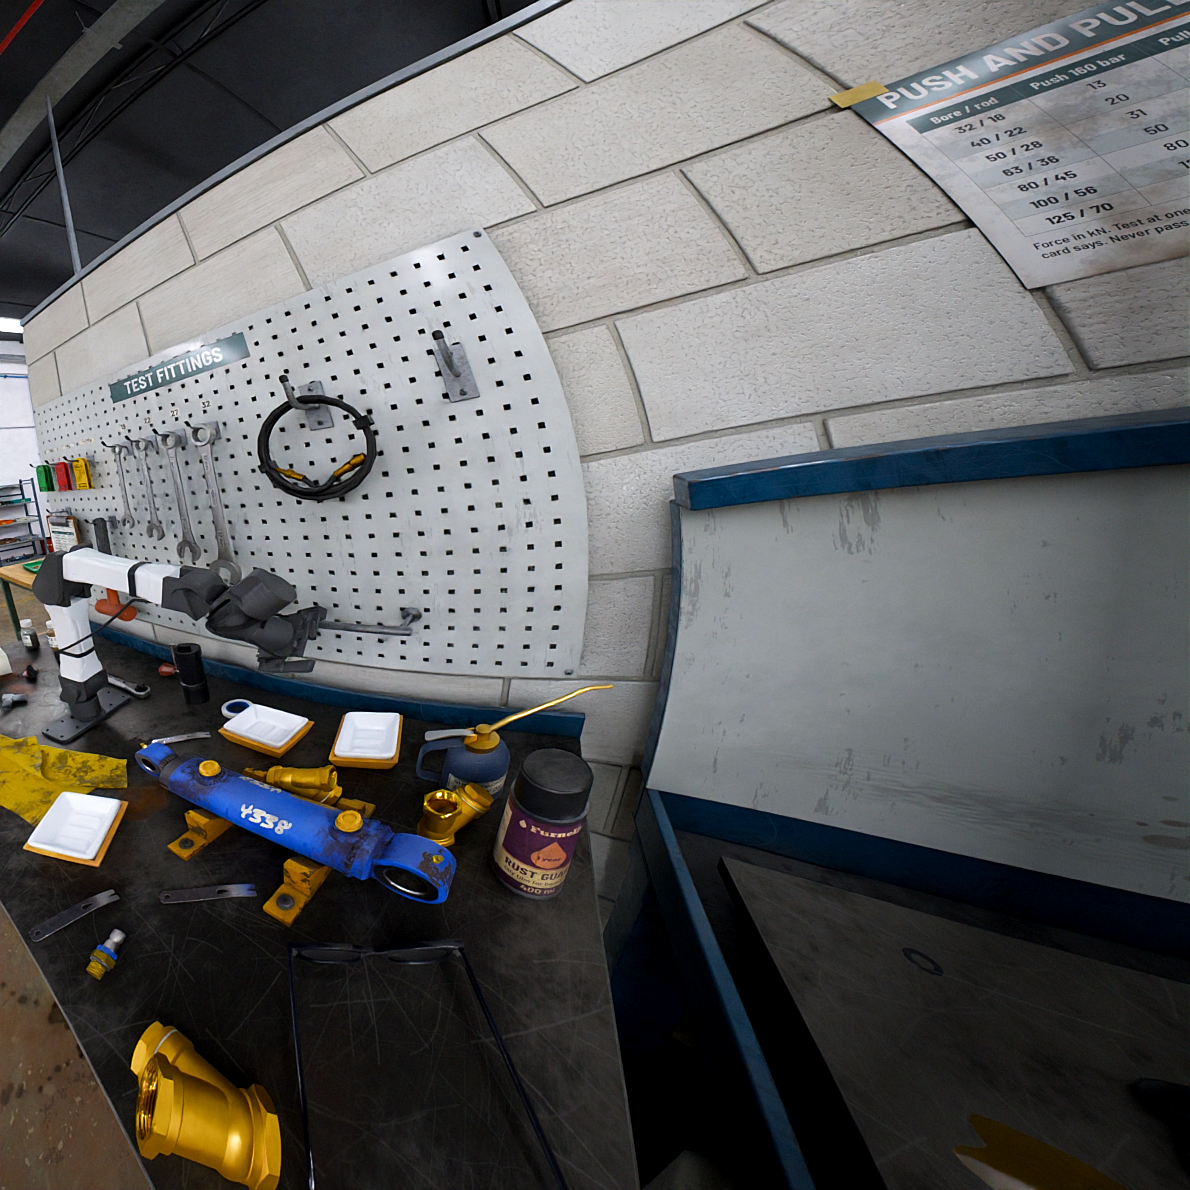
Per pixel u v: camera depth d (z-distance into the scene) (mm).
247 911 127
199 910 135
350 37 1273
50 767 426
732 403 160
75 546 648
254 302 689
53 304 1234
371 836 157
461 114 334
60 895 161
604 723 195
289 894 135
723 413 168
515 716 217
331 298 555
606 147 203
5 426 6190
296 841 182
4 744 483
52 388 1245
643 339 240
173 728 530
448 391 433
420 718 380
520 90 251
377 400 515
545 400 337
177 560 828
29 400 6592
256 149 627
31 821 290
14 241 3656
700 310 178
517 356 374
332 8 1067
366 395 527
